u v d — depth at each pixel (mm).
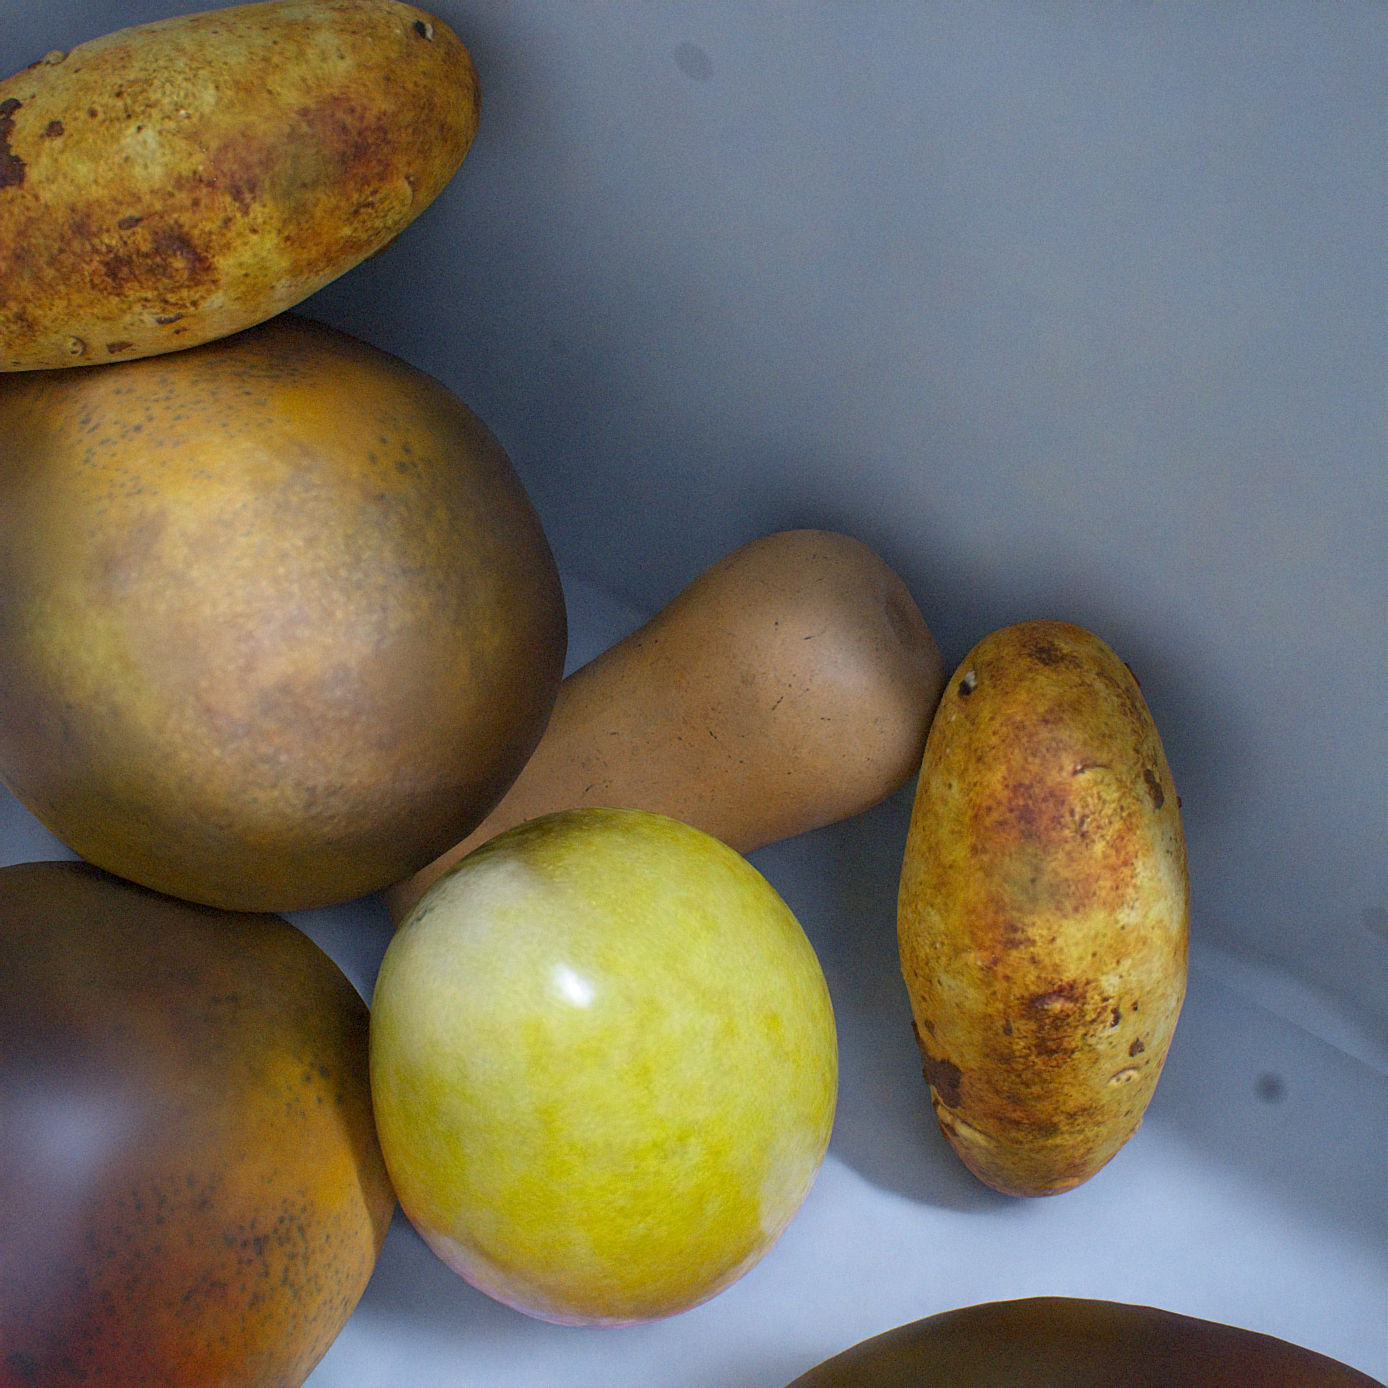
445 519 358
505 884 343
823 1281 427
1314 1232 431
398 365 390
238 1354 348
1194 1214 433
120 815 348
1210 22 276
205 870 356
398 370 385
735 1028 350
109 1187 332
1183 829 393
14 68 380
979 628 423
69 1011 342
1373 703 367
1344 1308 423
